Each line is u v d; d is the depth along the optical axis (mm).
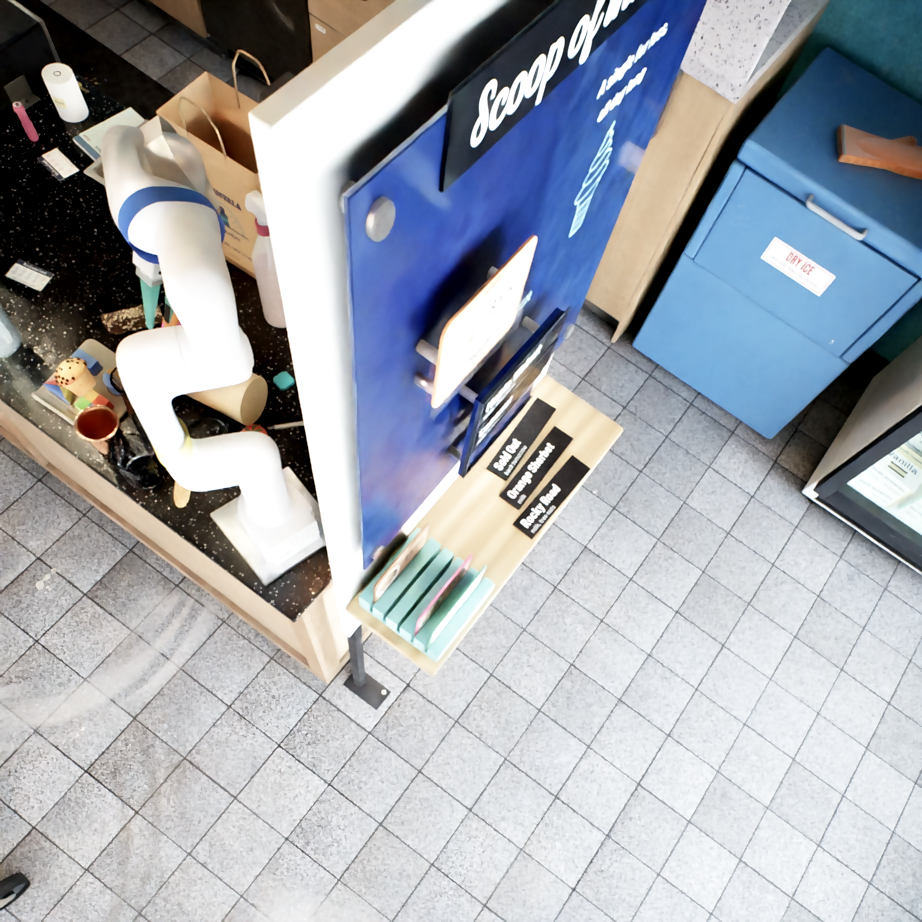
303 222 375
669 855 1931
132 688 1880
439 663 1046
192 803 1812
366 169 393
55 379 1231
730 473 2334
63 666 1874
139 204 703
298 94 321
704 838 1955
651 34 569
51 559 1956
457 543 1109
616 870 1898
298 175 347
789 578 2242
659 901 1888
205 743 1861
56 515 1996
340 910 1781
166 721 1865
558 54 445
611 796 1957
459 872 1845
